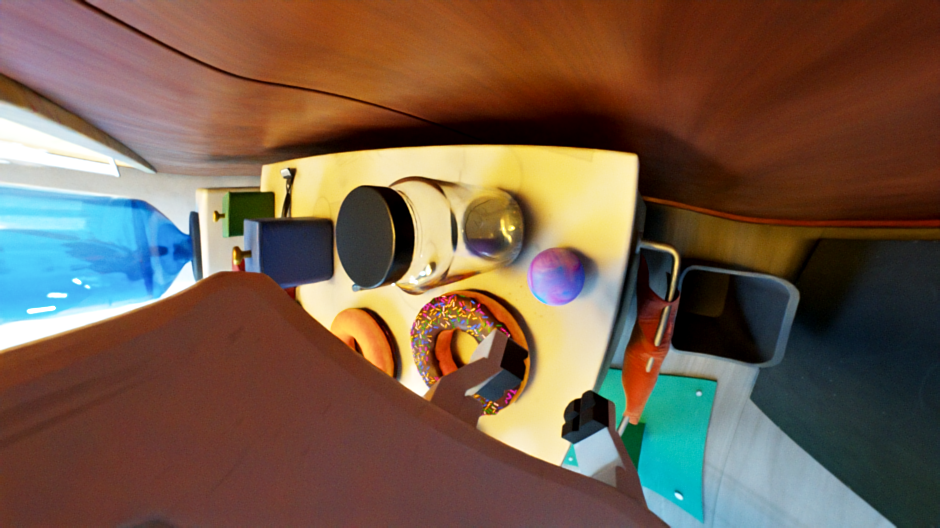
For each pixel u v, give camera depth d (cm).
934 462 37.8
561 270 16.6
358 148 49.2
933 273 39.4
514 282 22.2
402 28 9.8
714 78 8.8
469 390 7.8
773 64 8.1
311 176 39.0
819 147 14.6
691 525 76.5
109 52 12.6
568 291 16.7
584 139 26.5
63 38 12.7
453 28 9.8
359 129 32.3
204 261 52.8
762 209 40.8
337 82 16.3
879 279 42.4
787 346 51.0
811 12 6.8
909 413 38.9
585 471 8.7
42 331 130.9
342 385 5.2
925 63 9.2
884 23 7.5
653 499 81.6
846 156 16.2
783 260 59.4
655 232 82.3
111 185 131.5
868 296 42.8
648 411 82.6
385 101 21.1
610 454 8.2
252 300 5.2
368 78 16.0
